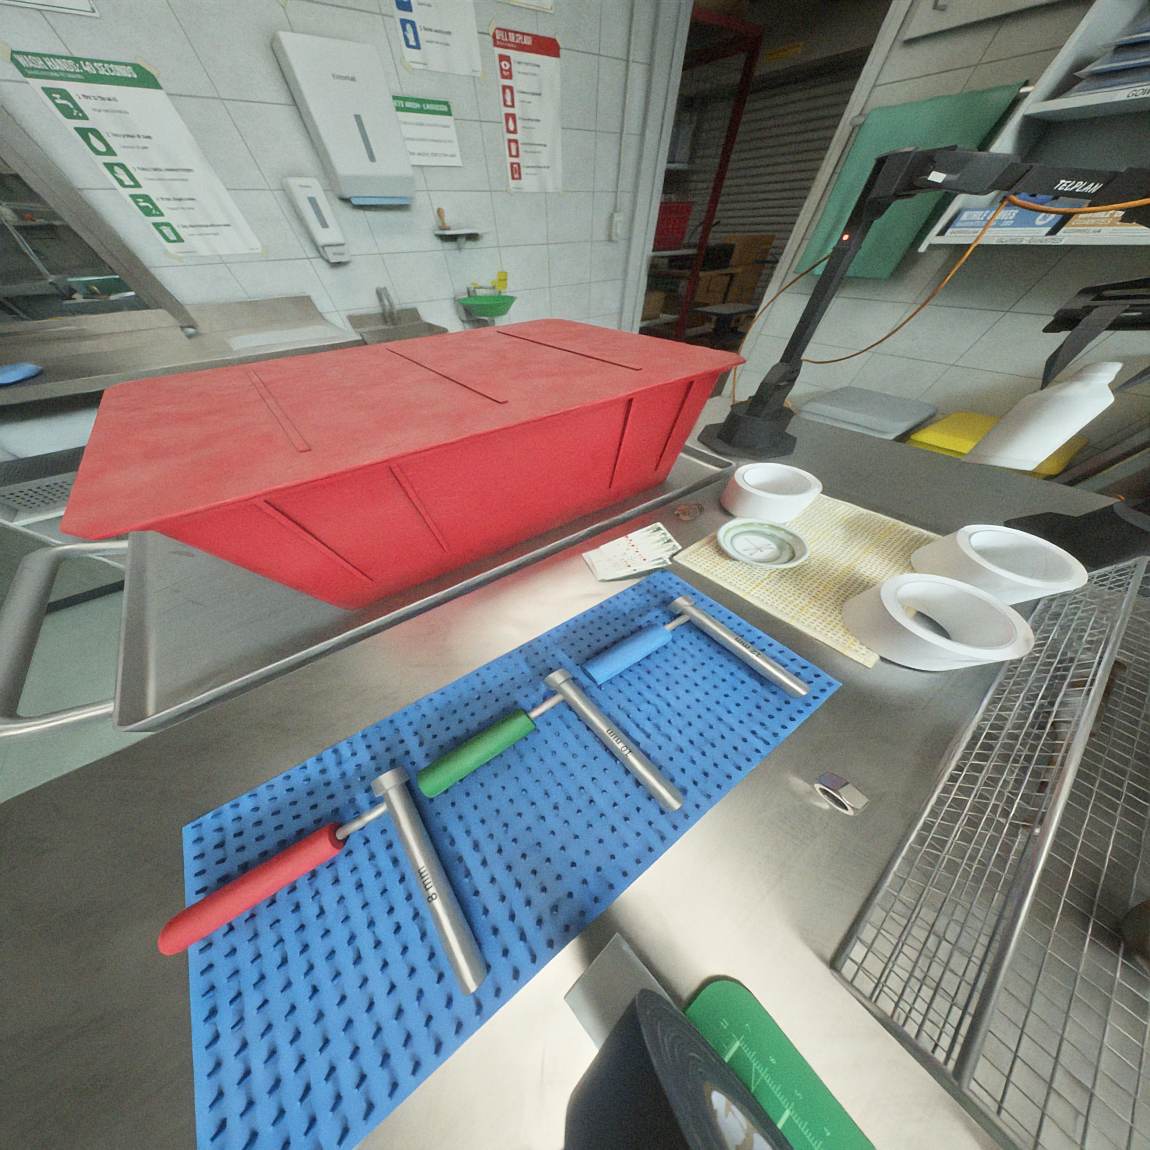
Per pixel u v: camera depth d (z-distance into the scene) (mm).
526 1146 138
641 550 355
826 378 1627
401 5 1022
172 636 340
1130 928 166
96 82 883
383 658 297
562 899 187
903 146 1025
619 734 228
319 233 1228
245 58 961
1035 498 570
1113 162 878
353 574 304
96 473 212
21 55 818
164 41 889
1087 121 871
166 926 168
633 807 216
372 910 186
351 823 199
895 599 272
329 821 214
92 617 1364
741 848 202
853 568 355
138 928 185
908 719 251
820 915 182
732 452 692
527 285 1801
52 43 826
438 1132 141
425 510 282
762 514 398
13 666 287
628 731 248
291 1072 151
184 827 214
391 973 170
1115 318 322
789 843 203
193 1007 164
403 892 191
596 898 186
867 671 278
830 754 236
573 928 179
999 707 242
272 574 258
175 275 1181
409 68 1111
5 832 216
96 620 1353
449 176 1346
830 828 207
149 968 174
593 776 228
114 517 178
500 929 180
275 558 245
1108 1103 142
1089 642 291
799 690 244
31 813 223
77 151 937
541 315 1962
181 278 1193
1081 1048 151
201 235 1146
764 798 219
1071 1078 146
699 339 4264
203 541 207
